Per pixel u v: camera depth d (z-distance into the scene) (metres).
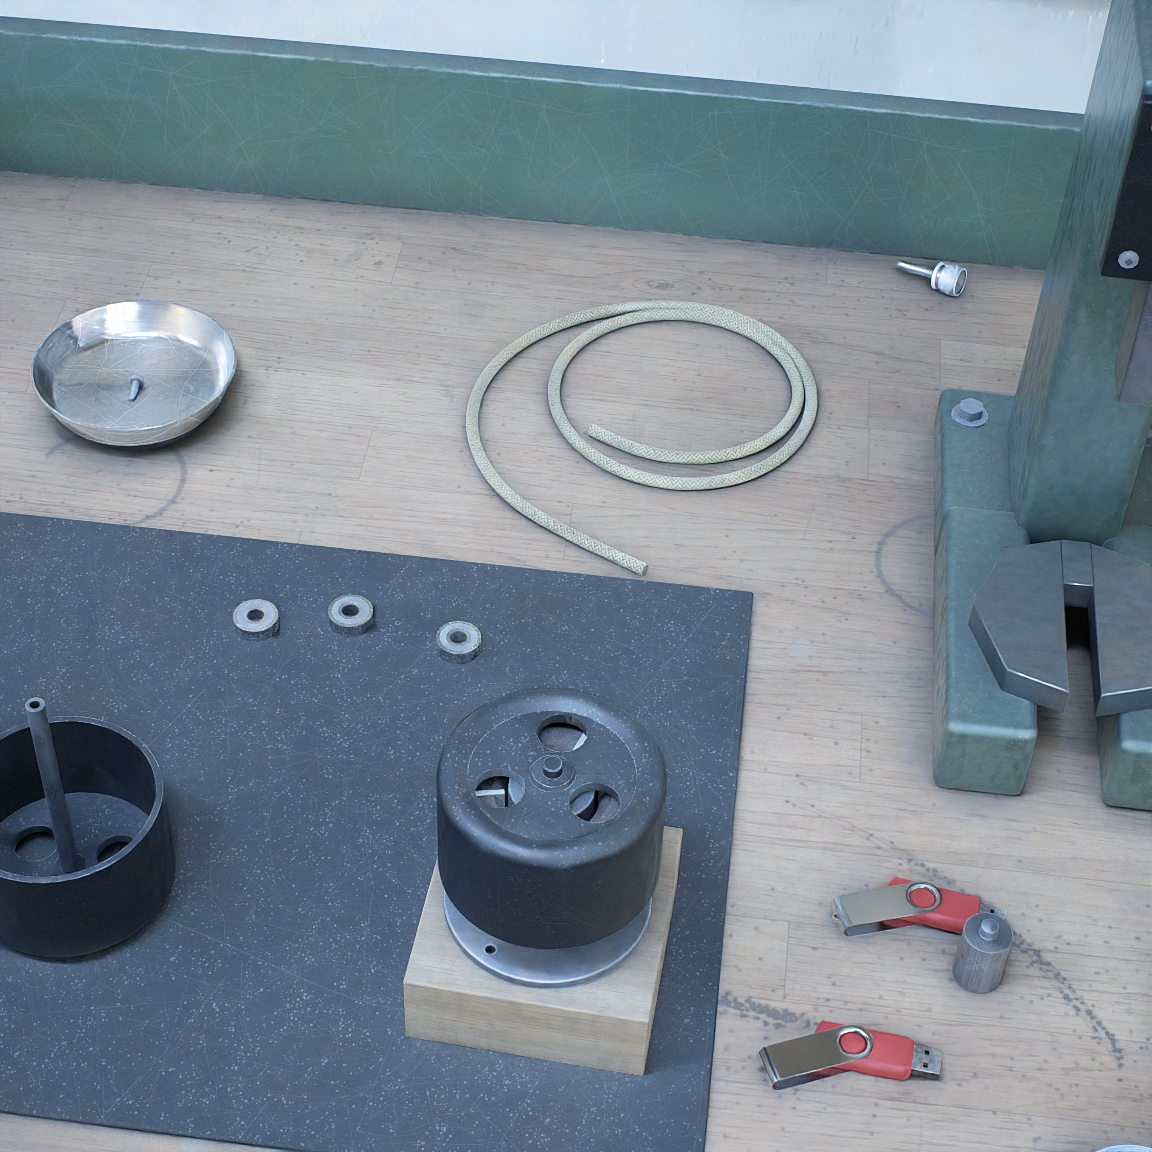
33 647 1.053
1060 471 1.042
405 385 1.204
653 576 1.104
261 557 1.101
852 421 1.194
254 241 1.294
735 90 1.243
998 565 1.031
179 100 1.285
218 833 0.976
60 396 1.170
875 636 1.079
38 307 1.244
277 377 1.206
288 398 1.194
